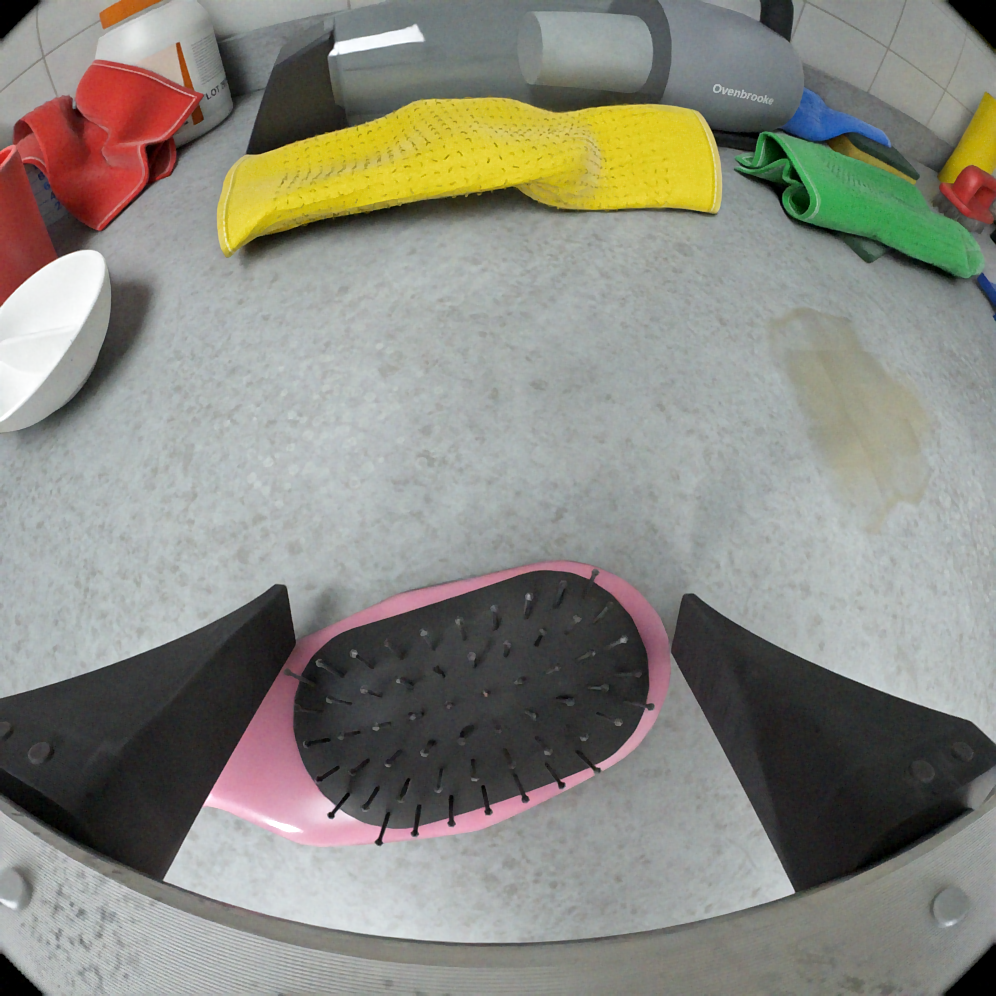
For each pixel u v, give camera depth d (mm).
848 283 212
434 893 105
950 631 137
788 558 147
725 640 89
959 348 207
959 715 123
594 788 119
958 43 150
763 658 79
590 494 153
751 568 146
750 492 156
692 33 171
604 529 149
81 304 164
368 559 141
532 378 168
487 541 145
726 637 90
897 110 307
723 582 143
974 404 189
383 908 102
